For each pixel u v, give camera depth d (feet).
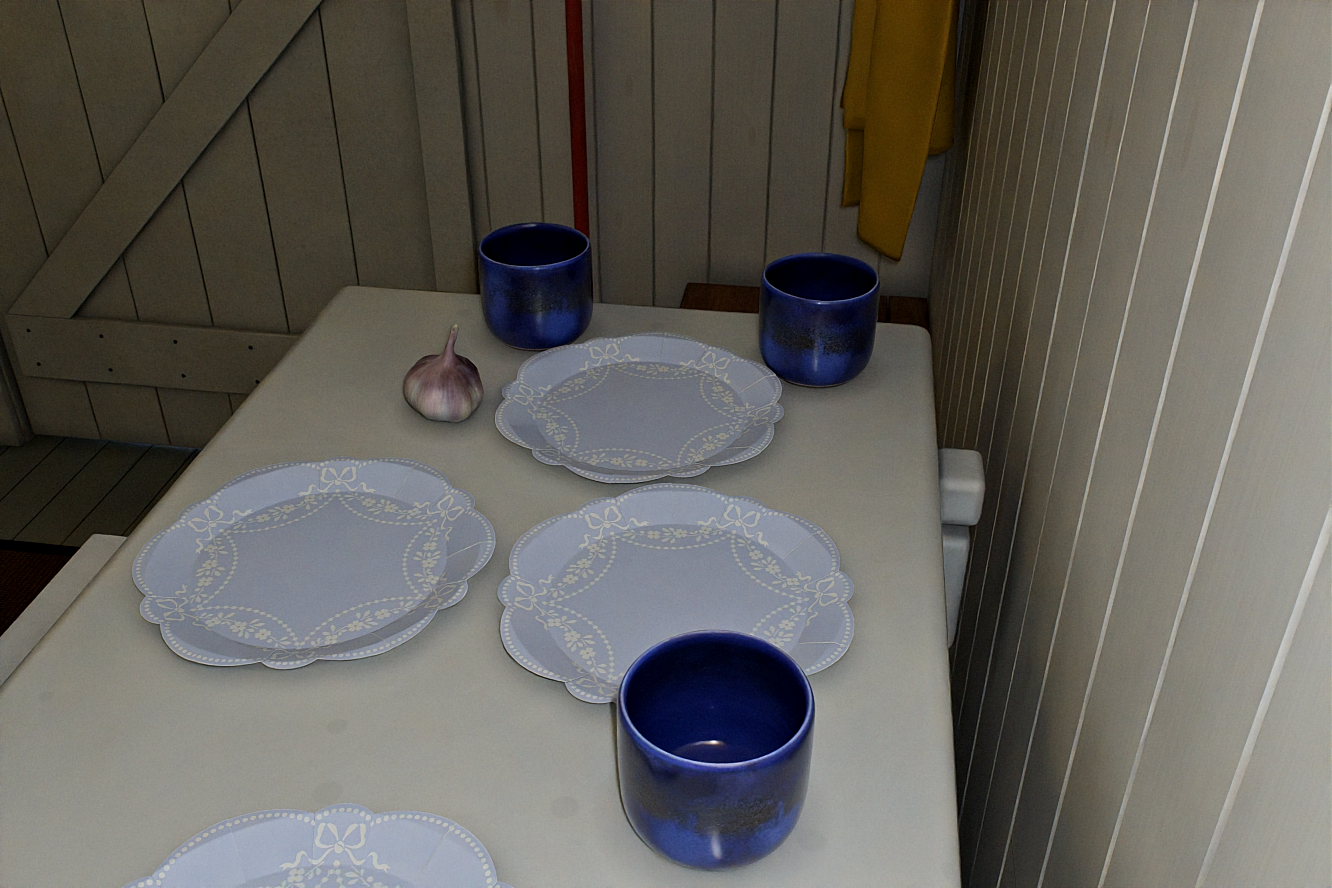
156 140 6.671
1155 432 1.783
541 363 3.050
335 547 2.477
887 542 2.504
